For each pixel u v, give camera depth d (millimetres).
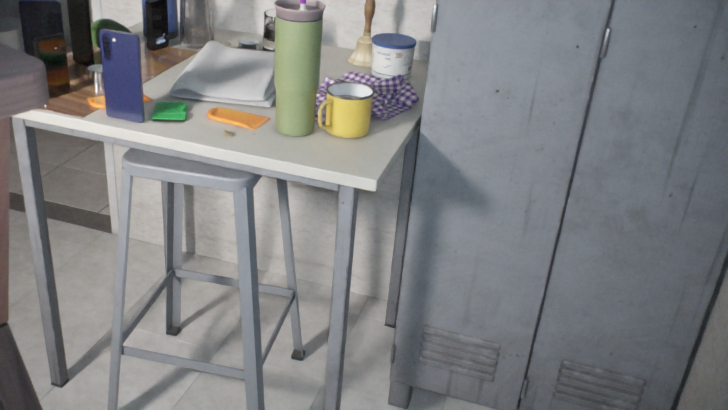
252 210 1489
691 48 1277
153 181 2341
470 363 1701
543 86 1383
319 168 1299
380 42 1686
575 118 1390
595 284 1522
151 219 2410
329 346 1527
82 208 2622
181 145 1366
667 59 1297
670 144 1357
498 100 1421
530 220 1507
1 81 422
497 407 1734
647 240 1448
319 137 1413
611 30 1305
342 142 1400
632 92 1338
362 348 2058
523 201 1494
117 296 1613
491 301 1616
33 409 578
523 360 1656
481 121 1449
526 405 1706
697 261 1435
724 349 1341
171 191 1808
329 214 2190
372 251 2199
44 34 1523
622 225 1451
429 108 1471
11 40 3347
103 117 1432
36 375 1888
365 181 1279
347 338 2092
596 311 1548
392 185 2084
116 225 2469
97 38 1735
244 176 1456
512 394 1705
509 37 1364
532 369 1659
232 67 1665
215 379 1916
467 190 1522
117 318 1633
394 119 1514
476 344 1676
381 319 2176
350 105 1381
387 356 2035
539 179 1463
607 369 1599
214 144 1357
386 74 1709
